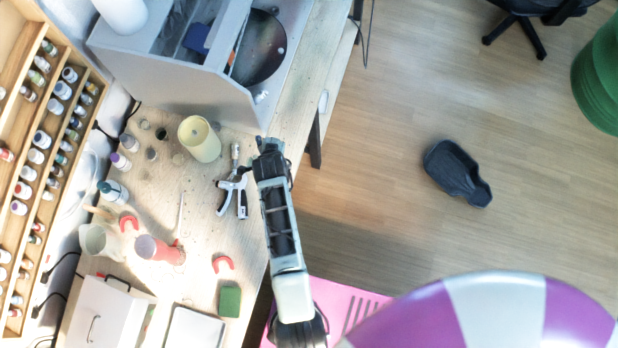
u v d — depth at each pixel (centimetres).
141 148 165.6
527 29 252.7
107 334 129.6
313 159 233.9
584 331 60.7
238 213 156.7
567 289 64.5
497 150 248.4
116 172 164.0
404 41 264.4
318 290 175.9
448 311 63.2
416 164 248.6
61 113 123.7
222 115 154.3
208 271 155.3
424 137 251.6
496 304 62.8
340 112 256.4
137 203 161.2
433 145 250.4
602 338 60.6
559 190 242.0
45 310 146.9
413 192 245.4
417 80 258.8
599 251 233.4
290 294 106.9
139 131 167.0
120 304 131.5
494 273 66.2
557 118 251.1
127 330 132.1
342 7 174.6
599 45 218.9
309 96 167.1
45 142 118.3
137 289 154.7
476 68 259.3
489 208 241.8
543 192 242.3
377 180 247.6
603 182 241.7
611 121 235.3
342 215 244.4
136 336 140.5
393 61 261.9
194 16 171.3
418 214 242.8
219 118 158.4
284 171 122.1
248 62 166.7
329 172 249.5
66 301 154.6
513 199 242.2
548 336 60.2
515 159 246.9
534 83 256.2
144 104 168.6
